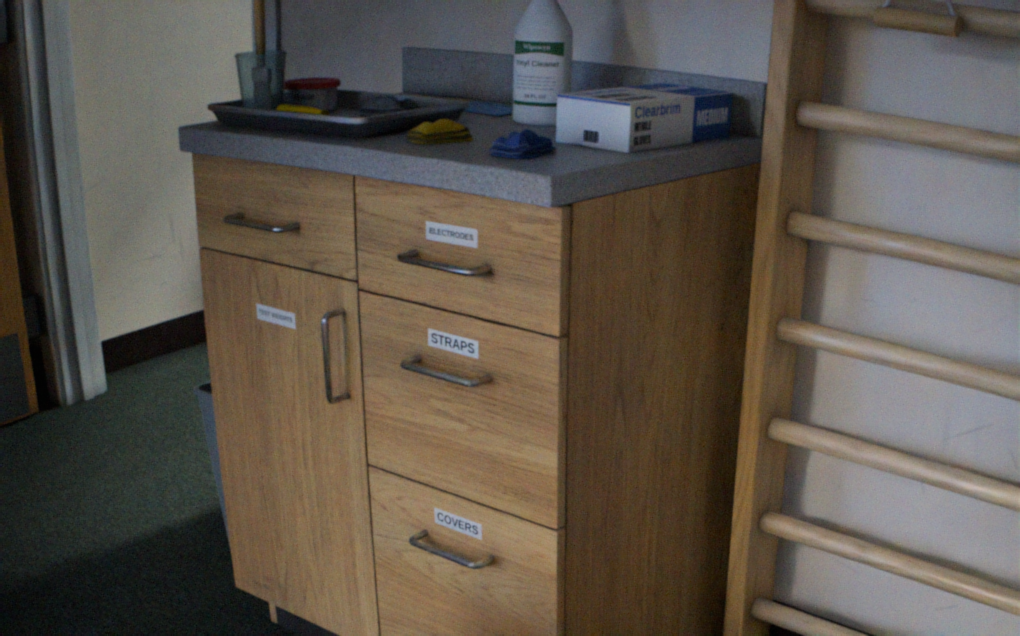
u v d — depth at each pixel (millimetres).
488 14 1923
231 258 1781
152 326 3403
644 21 1787
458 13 1953
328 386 1718
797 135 1641
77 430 2956
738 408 1971
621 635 1884
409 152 1506
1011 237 1641
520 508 1667
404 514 1799
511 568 1724
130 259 3261
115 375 3312
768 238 1688
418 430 1712
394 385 1701
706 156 1652
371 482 1810
